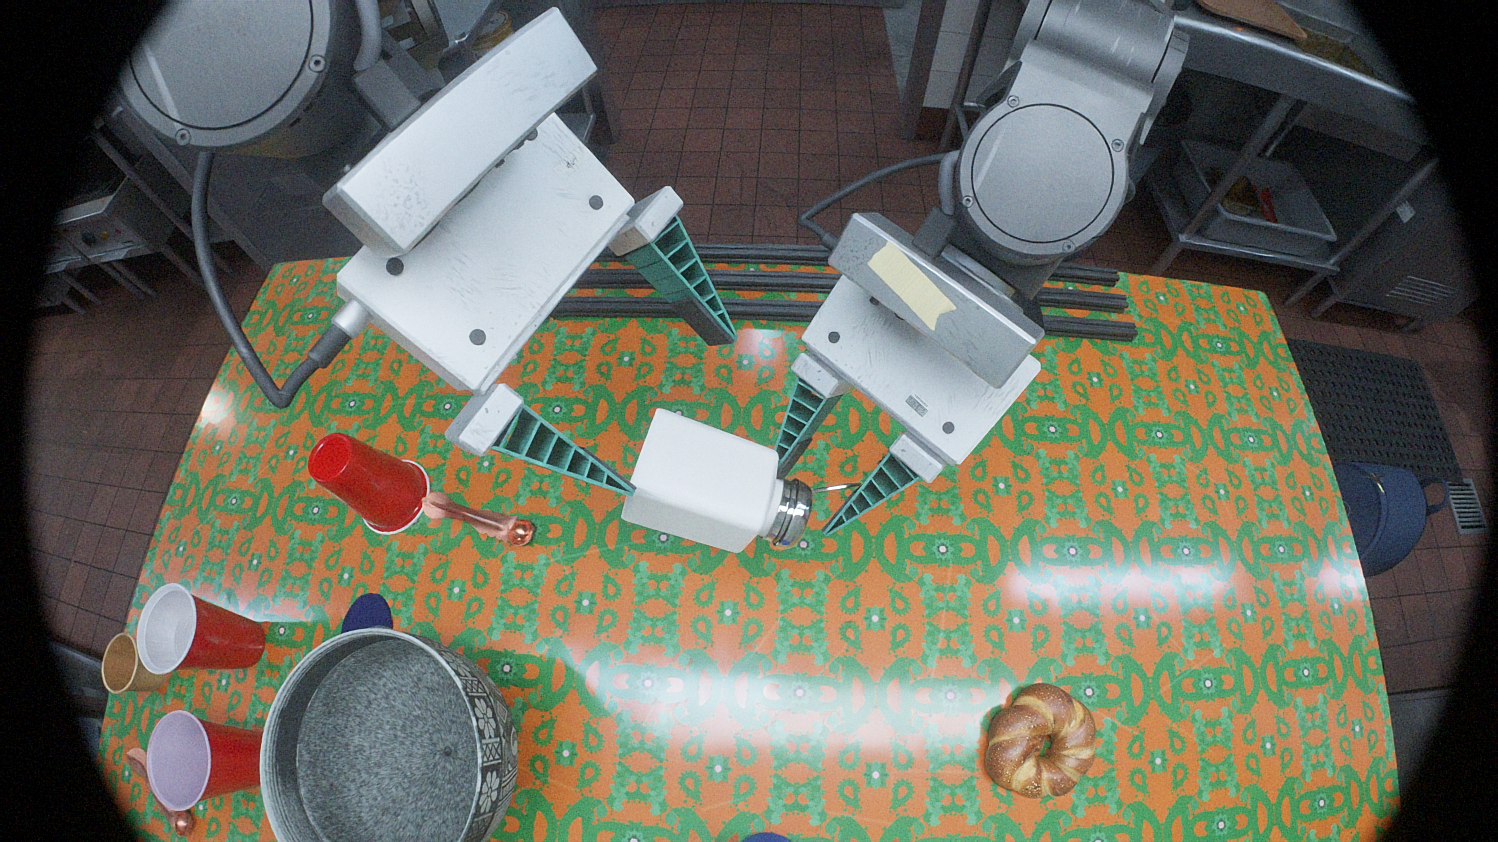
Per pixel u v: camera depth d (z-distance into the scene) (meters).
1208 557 0.568
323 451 0.512
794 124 2.131
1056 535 0.586
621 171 2.026
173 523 0.601
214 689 0.513
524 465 0.631
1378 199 1.343
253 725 0.499
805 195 1.947
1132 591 0.556
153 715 0.494
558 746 0.504
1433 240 1.217
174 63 0.089
